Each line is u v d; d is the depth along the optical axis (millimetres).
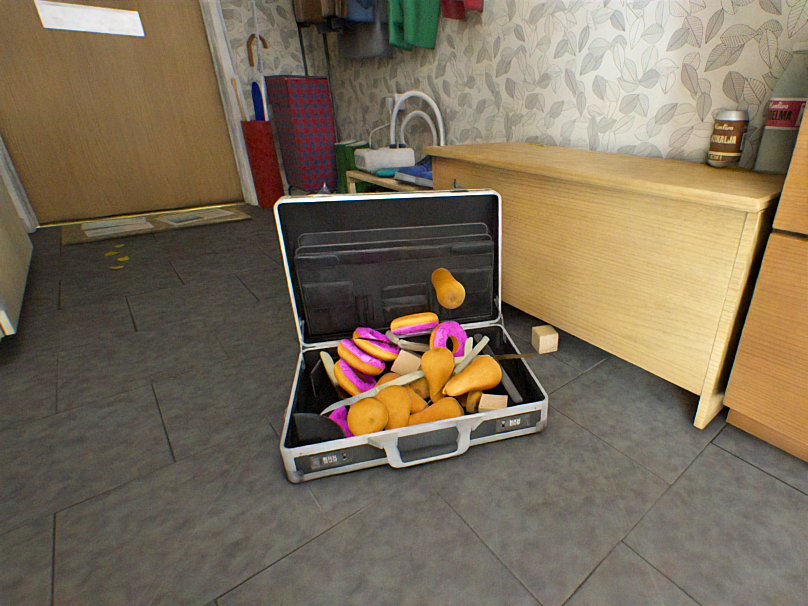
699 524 653
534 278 1077
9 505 658
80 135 2001
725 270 726
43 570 570
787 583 575
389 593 553
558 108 1306
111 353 1044
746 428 837
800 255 638
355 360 848
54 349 1056
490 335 1069
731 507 682
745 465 762
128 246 1773
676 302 808
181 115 2223
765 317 697
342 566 583
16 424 816
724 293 737
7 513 646
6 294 990
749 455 785
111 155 2093
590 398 927
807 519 665
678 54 1015
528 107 1390
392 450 712
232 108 2262
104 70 1988
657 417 875
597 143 1239
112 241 1827
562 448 790
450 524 644
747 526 651
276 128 2344
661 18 1022
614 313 922
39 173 1951
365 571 578
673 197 735
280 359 1036
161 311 1253
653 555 607
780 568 593
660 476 736
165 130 2199
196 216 2135
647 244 821
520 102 1410
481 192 940
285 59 2368
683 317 806
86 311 1241
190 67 2188
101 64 1976
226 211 2239
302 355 893
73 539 611
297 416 759
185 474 719
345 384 835
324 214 901
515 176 1031
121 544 605
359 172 1738
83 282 1430
